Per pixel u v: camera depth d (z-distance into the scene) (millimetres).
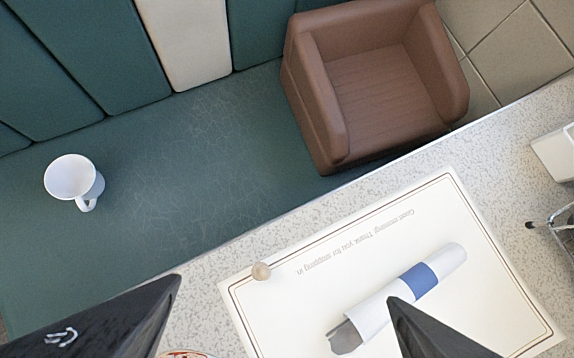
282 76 678
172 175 640
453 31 684
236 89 709
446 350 75
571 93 451
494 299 357
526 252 378
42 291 558
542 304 363
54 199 600
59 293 560
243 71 726
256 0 545
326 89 535
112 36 476
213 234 620
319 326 326
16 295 551
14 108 510
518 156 412
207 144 667
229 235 623
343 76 635
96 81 539
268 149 681
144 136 654
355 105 621
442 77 598
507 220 385
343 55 639
